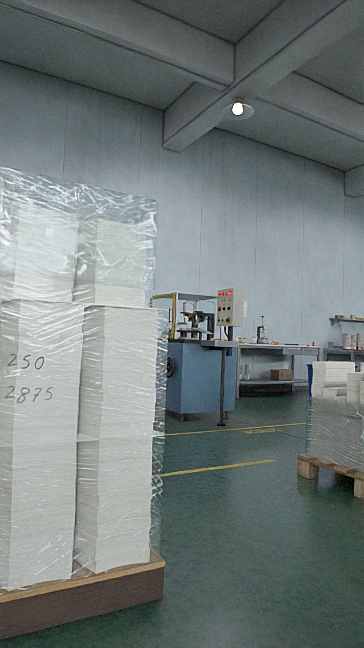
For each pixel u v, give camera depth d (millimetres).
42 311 1238
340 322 8812
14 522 1174
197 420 4691
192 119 6050
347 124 6243
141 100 6623
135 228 1506
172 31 4818
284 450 3458
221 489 2469
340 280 8839
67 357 1264
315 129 7294
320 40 4234
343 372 2866
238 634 1202
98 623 1227
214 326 5107
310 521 2040
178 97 6505
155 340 1387
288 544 1790
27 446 1204
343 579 1514
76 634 1172
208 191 7289
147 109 6755
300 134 7500
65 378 1262
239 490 2462
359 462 2452
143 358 1383
